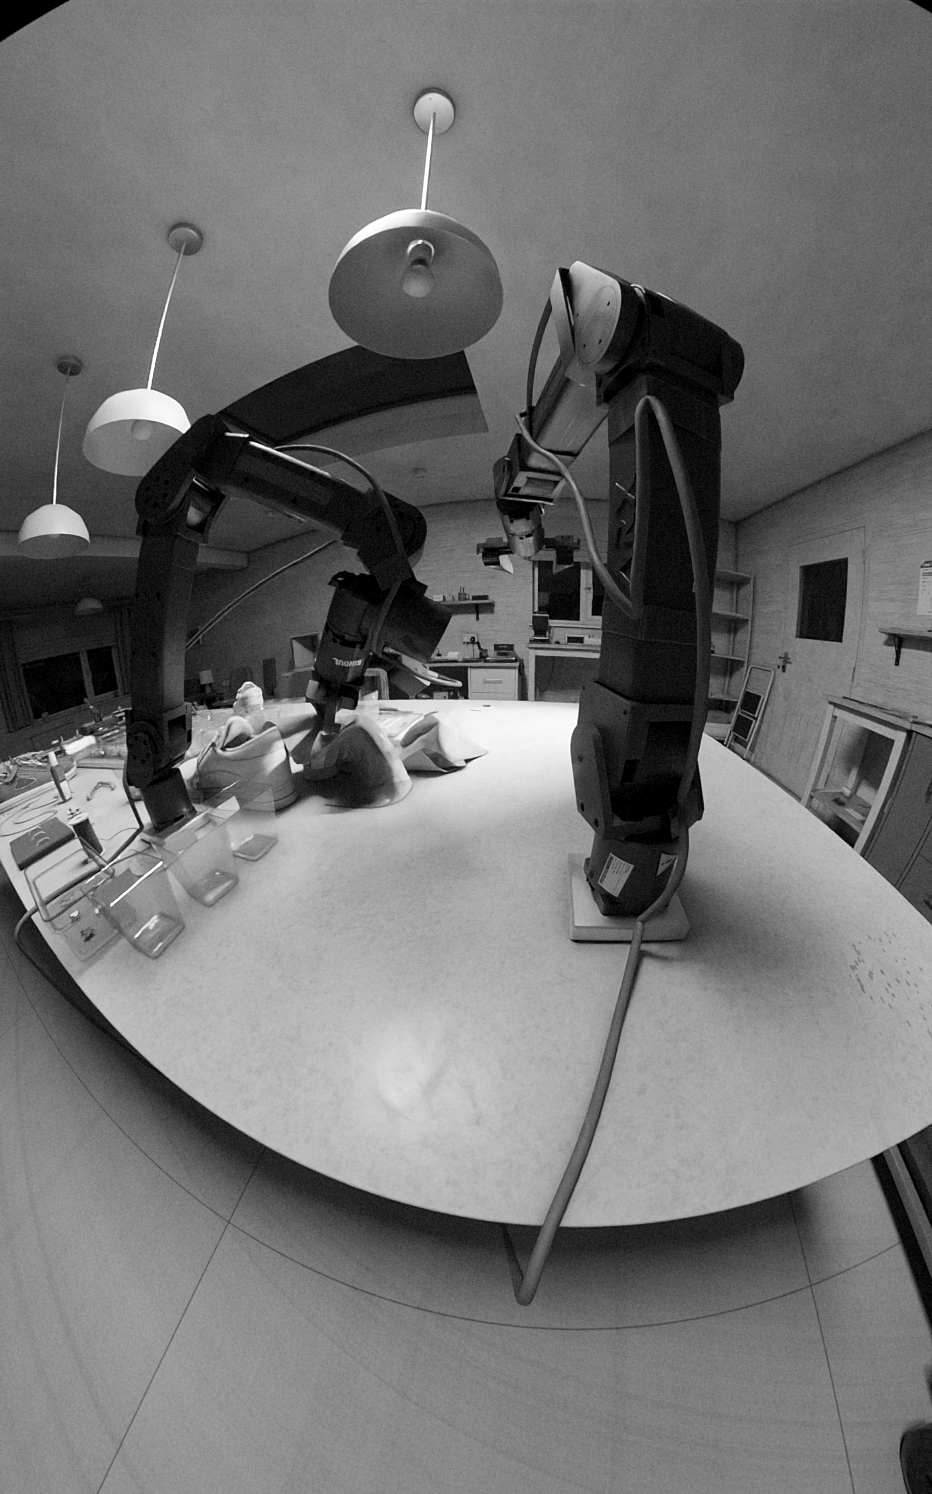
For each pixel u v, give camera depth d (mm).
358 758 430
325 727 302
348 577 272
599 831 184
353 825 342
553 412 180
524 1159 82
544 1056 131
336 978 171
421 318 286
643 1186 63
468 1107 106
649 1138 83
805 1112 67
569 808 376
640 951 190
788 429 824
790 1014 119
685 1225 218
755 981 148
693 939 191
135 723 232
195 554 225
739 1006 136
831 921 171
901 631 825
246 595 272
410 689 366
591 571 2980
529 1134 93
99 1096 271
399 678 349
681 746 182
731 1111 83
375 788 399
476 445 1678
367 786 414
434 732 487
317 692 335
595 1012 153
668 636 147
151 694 232
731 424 987
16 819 257
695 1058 115
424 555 2996
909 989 92
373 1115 98
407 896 246
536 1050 134
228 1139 345
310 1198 284
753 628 2415
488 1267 200
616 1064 122
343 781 450
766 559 2004
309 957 183
